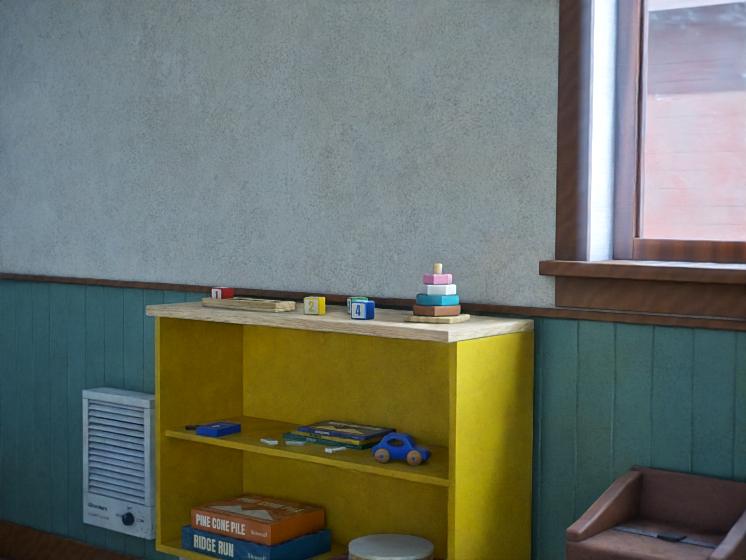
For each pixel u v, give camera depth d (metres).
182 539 2.998
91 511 3.589
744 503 2.320
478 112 2.782
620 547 2.223
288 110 3.147
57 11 3.722
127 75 3.533
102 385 3.662
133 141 3.529
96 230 3.651
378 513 2.971
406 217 2.923
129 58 3.524
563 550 2.690
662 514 2.419
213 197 3.333
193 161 3.376
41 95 3.790
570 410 2.664
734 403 2.432
